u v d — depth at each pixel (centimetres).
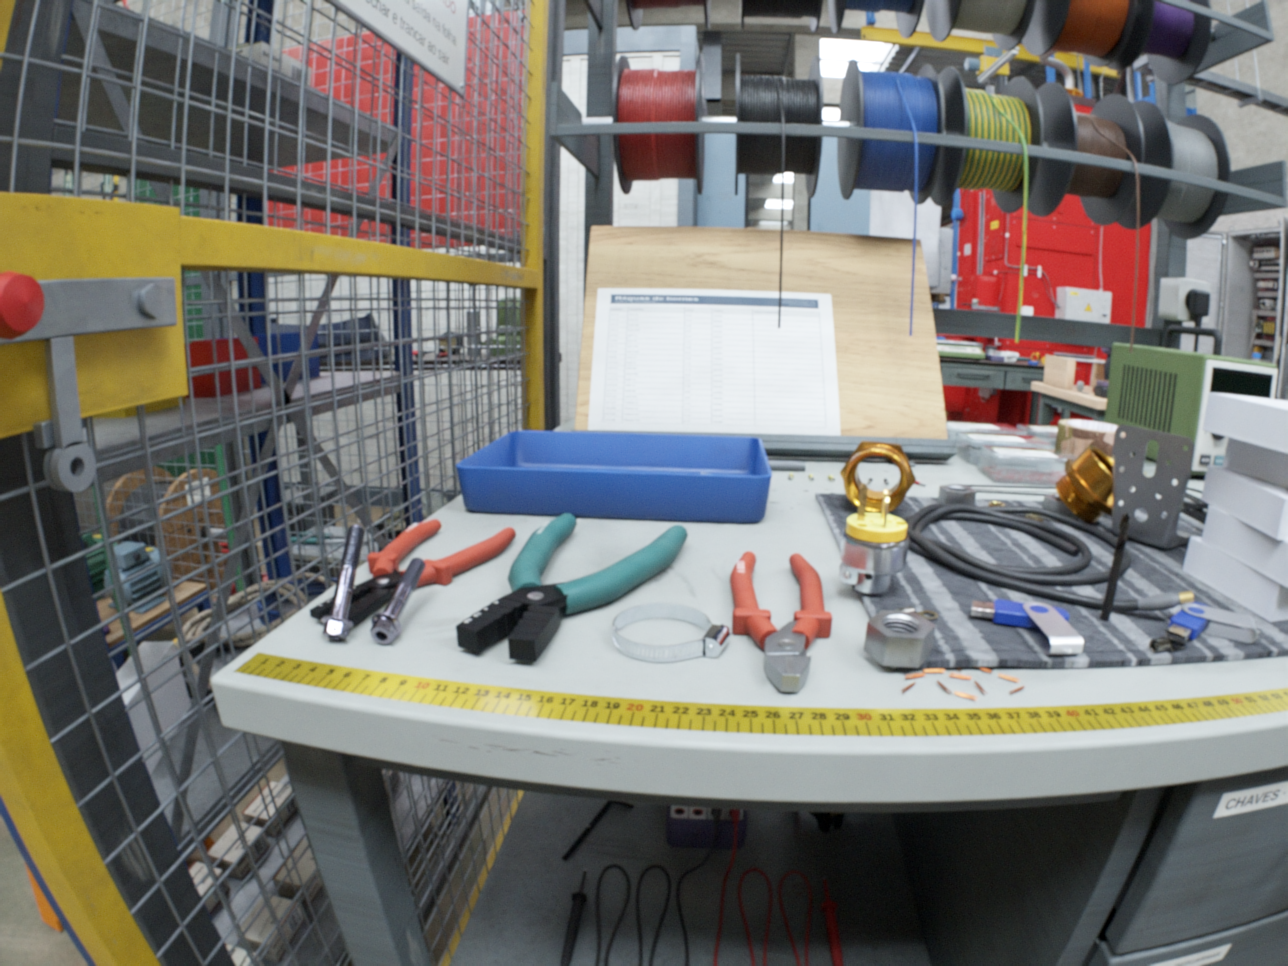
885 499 38.0
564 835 72.0
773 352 81.7
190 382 42.6
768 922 59.4
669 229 86.9
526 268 119.2
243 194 54.6
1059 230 383.3
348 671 30.3
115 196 39.7
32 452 32.9
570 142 77.7
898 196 771.6
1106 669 30.5
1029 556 45.6
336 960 79.9
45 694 33.1
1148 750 24.5
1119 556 33.8
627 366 81.5
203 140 78.3
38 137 30.1
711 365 81.4
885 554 37.4
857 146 74.9
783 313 83.2
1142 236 376.5
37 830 25.8
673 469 69.7
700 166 81.3
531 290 127.1
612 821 74.7
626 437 69.8
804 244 86.0
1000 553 46.4
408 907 38.8
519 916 59.8
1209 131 70.0
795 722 27.6
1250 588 34.7
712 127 69.3
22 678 26.6
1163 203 72.1
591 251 86.1
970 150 74.7
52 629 34.3
